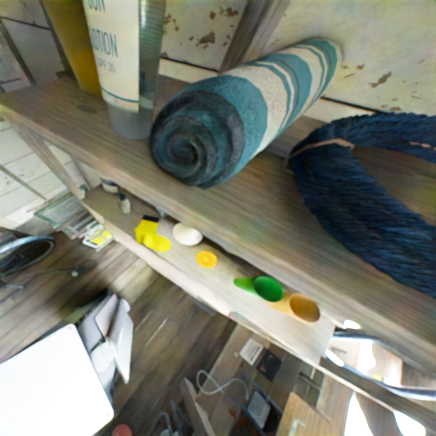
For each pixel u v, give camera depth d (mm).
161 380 1108
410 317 92
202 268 461
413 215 81
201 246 497
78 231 1669
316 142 128
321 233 120
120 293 1395
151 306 1348
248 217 126
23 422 460
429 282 82
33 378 509
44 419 464
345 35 190
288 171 151
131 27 90
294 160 139
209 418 889
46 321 1272
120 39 97
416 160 172
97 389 499
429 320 91
